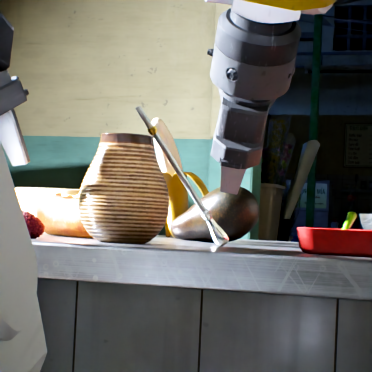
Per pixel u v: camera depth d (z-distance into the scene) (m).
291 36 0.930
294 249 0.987
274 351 1.312
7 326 0.428
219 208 1.079
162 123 1.211
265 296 1.319
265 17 0.909
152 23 4.157
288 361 1.305
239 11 0.906
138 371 1.368
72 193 1.276
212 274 0.807
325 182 9.448
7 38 0.470
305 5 0.699
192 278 0.812
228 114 0.971
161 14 4.147
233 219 1.076
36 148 4.295
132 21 4.185
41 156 4.286
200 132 4.071
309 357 1.297
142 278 0.826
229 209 1.076
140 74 4.163
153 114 4.137
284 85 0.962
